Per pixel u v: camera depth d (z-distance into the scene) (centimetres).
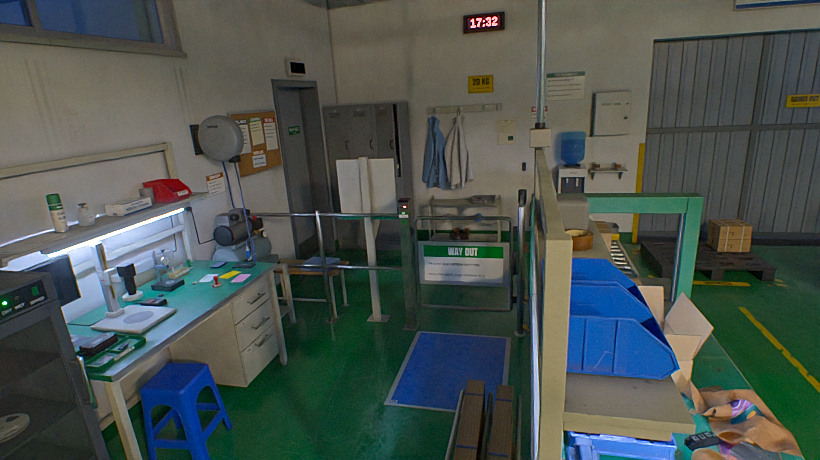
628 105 488.4
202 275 297.2
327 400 291.0
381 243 574.4
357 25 546.0
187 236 319.0
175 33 314.9
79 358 183.2
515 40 509.5
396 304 421.6
